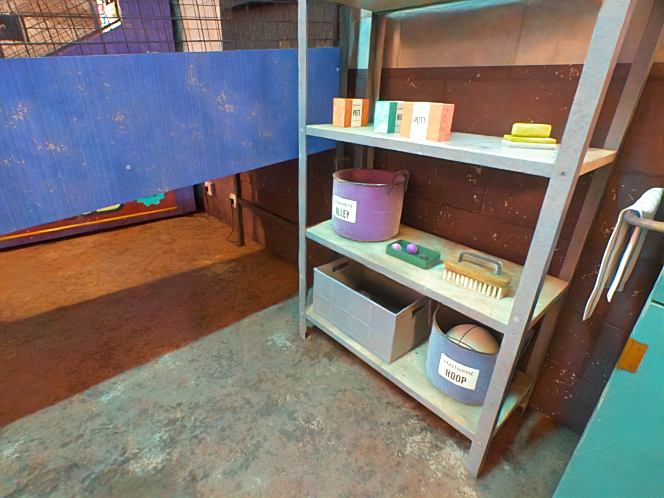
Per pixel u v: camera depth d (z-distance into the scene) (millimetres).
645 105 798
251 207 2077
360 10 1297
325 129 1058
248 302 1716
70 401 1151
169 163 1005
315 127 1097
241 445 1030
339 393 1220
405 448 1040
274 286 1862
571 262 963
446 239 1236
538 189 1007
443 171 1214
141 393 1190
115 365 1304
